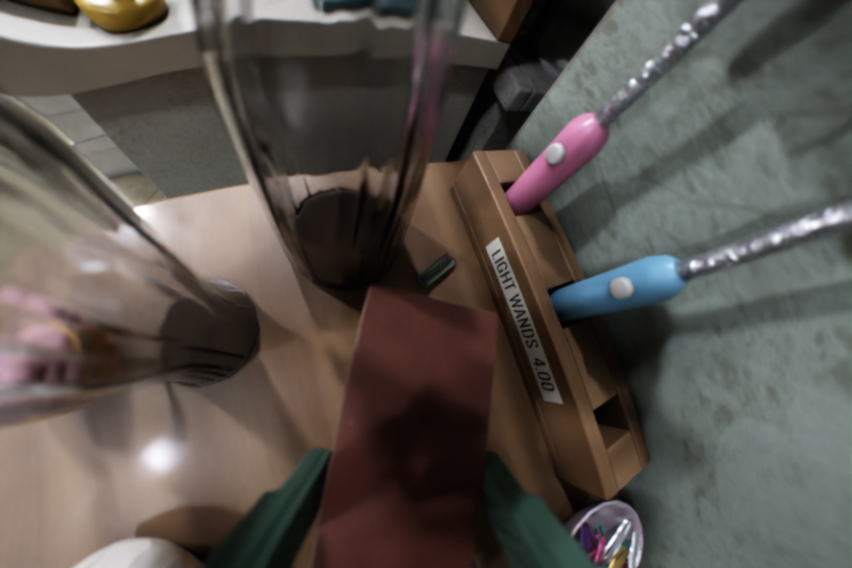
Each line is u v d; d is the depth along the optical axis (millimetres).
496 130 310
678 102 96
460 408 101
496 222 168
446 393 101
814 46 55
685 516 127
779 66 61
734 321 98
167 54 127
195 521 109
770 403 85
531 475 166
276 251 161
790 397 77
